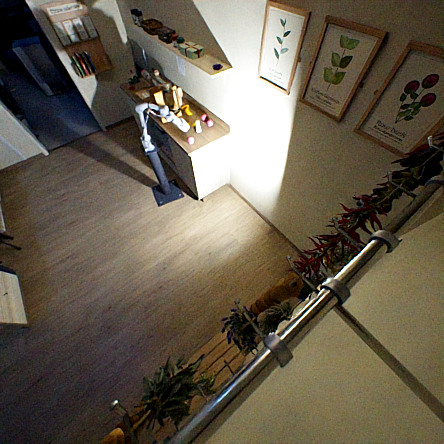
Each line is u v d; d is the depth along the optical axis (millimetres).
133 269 2291
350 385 446
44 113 4021
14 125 2867
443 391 289
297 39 1104
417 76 816
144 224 2600
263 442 509
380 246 298
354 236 600
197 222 2592
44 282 2242
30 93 4455
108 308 2082
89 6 2532
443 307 433
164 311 2051
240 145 2115
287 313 1070
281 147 1653
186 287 2170
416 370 352
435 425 261
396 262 898
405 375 224
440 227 855
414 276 655
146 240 2478
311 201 1710
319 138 1330
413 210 329
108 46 2900
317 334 879
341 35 941
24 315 1957
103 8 2616
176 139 2085
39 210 2766
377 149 1086
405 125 930
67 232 2570
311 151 1436
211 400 219
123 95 3450
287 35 1135
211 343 1515
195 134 2119
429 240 824
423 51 762
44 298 2152
